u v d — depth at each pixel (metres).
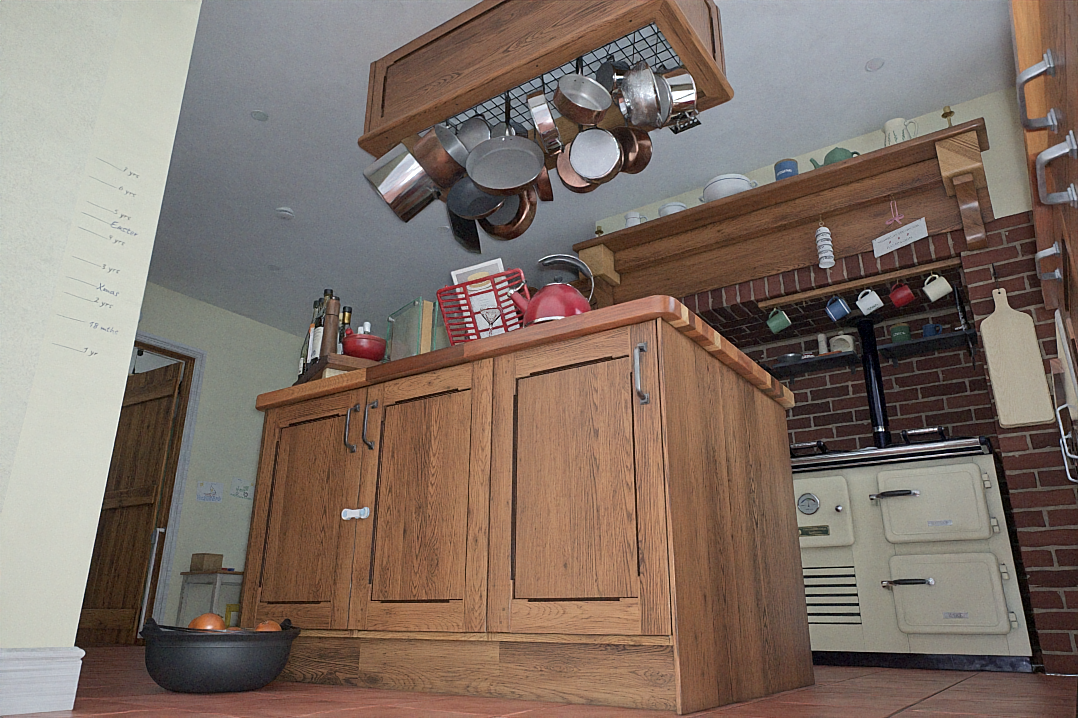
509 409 1.967
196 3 2.116
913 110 3.562
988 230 3.287
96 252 1.751
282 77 3.371
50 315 1.642
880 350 3.909
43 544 1.548
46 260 1.656
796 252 3.757
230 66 3.306
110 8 1.895
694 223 4.012
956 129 3.254
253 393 5.987
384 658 2.044
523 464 1.902
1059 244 1.322
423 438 2.129
